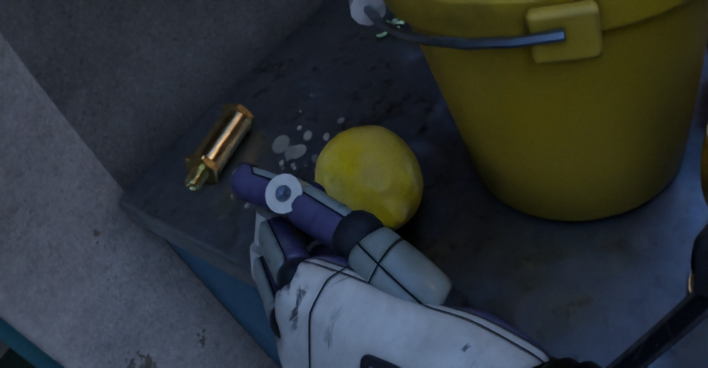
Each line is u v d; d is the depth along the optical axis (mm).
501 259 301
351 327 201
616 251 278
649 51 210
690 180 290
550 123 243
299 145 431
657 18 198
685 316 143
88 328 480
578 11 182
